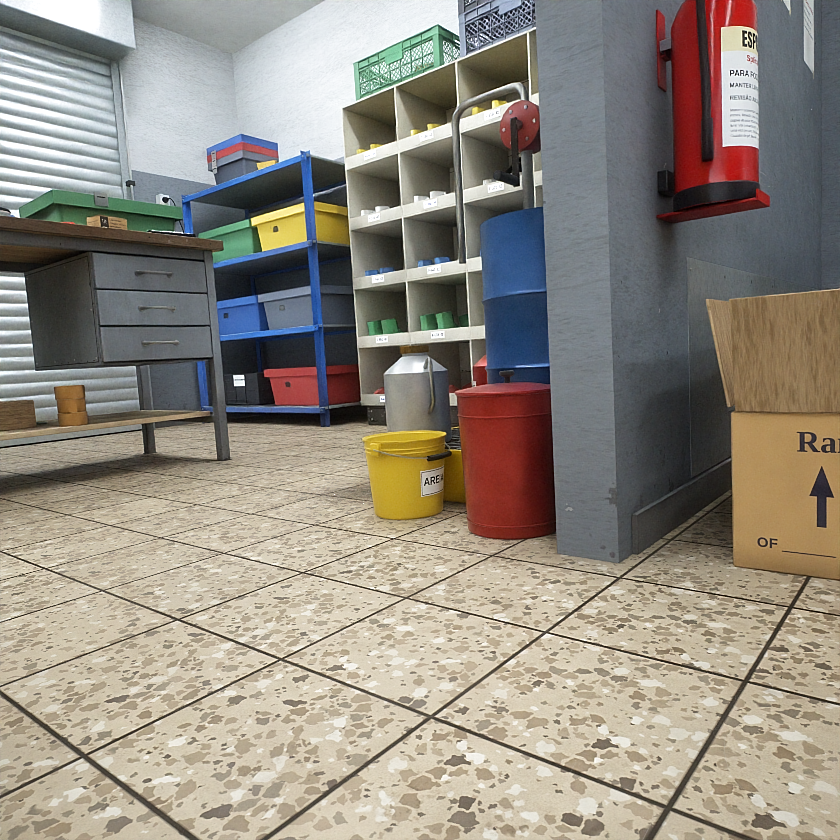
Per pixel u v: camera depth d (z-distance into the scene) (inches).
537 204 118.49
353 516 63.82
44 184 154.44
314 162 153.57
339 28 168.27
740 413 42.06
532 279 62.73
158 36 178.15
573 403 46.25
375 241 153.75
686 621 35.39
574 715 26.97
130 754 26.07
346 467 93.63
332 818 21.73
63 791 23.99
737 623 34.76
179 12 171.87
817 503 40.02
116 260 93.44
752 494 42.18
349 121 146.67
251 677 31.94
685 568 43.66
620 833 20.30
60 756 26.22
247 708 29.06
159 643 36.59
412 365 70.74
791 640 32.46
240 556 52.55
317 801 22.61
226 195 178.19
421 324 138.84
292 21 178.64
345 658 33.39
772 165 79.66
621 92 44.54
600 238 43.67
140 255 97.15
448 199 129.81
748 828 20.19
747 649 31.80
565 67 43.86
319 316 152.71
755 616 35.50
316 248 150.79
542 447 52.14
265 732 27.07
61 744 27.07
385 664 32.47
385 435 67.00
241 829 21.46
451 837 20.55
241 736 26.88
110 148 166.56
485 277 67.92
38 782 24.61
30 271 104.23
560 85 44.22
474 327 129.34
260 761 25.10
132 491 84.58
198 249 103.71
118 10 157.81
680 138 47.66
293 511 67.55
